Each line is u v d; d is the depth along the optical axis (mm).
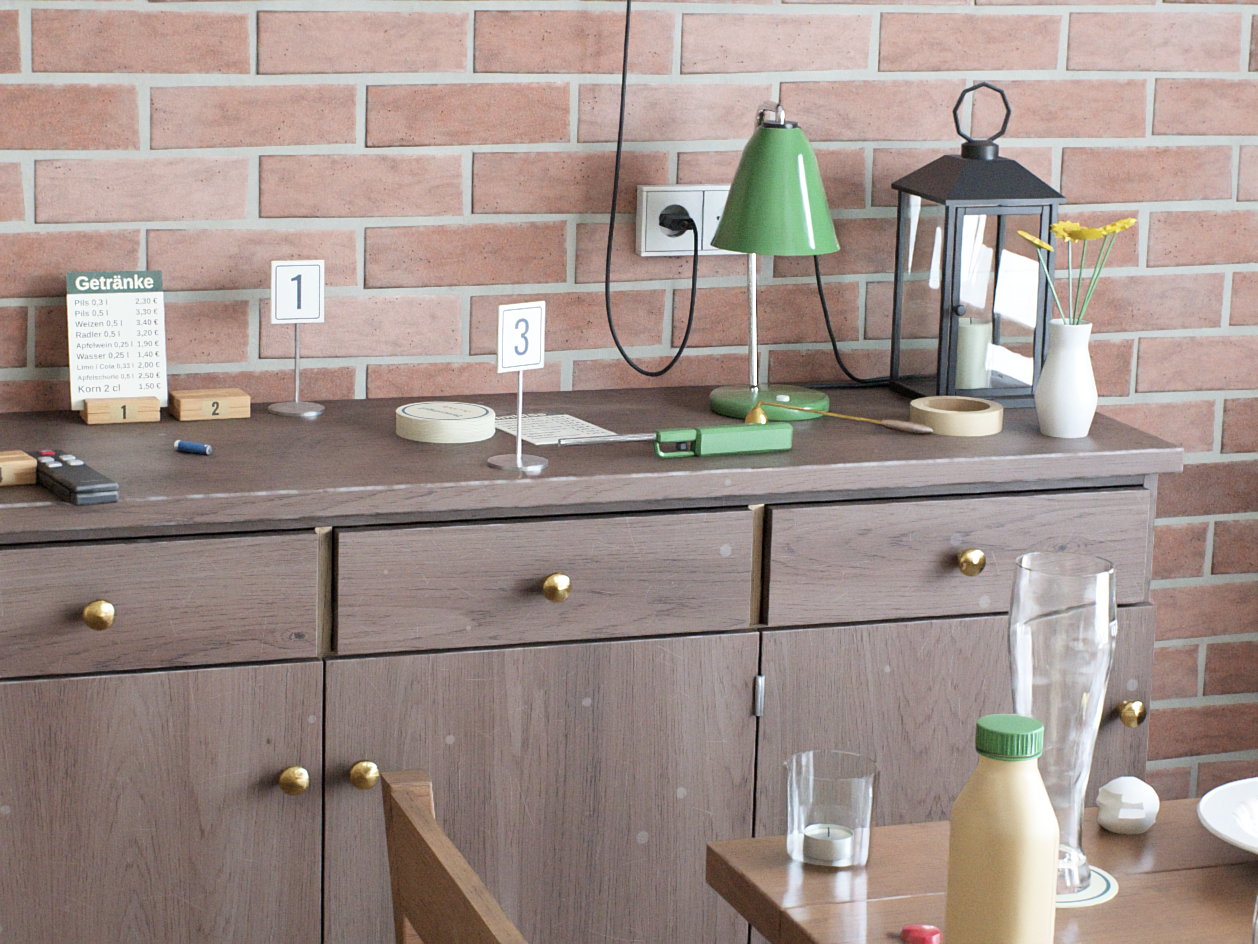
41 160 3406
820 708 3371
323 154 3509
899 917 2258
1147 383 3919
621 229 3644
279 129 3485
